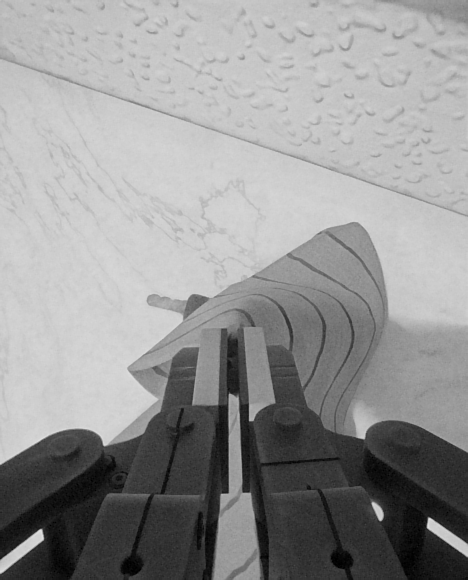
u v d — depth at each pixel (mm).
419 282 316
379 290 286
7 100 368
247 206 336
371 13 221
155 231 331
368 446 73
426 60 232
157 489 65
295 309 188
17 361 304
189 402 93
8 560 269
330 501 56
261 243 327
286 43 257
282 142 343
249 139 356
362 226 322
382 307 278
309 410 82
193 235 330
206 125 361
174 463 70
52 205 339
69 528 70
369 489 71
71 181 345
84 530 71
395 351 302
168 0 262
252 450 79
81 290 318
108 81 358
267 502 63
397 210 333
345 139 312
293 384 99
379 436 75
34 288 320
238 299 195
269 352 112
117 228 332
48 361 304
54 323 312
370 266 296
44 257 326
